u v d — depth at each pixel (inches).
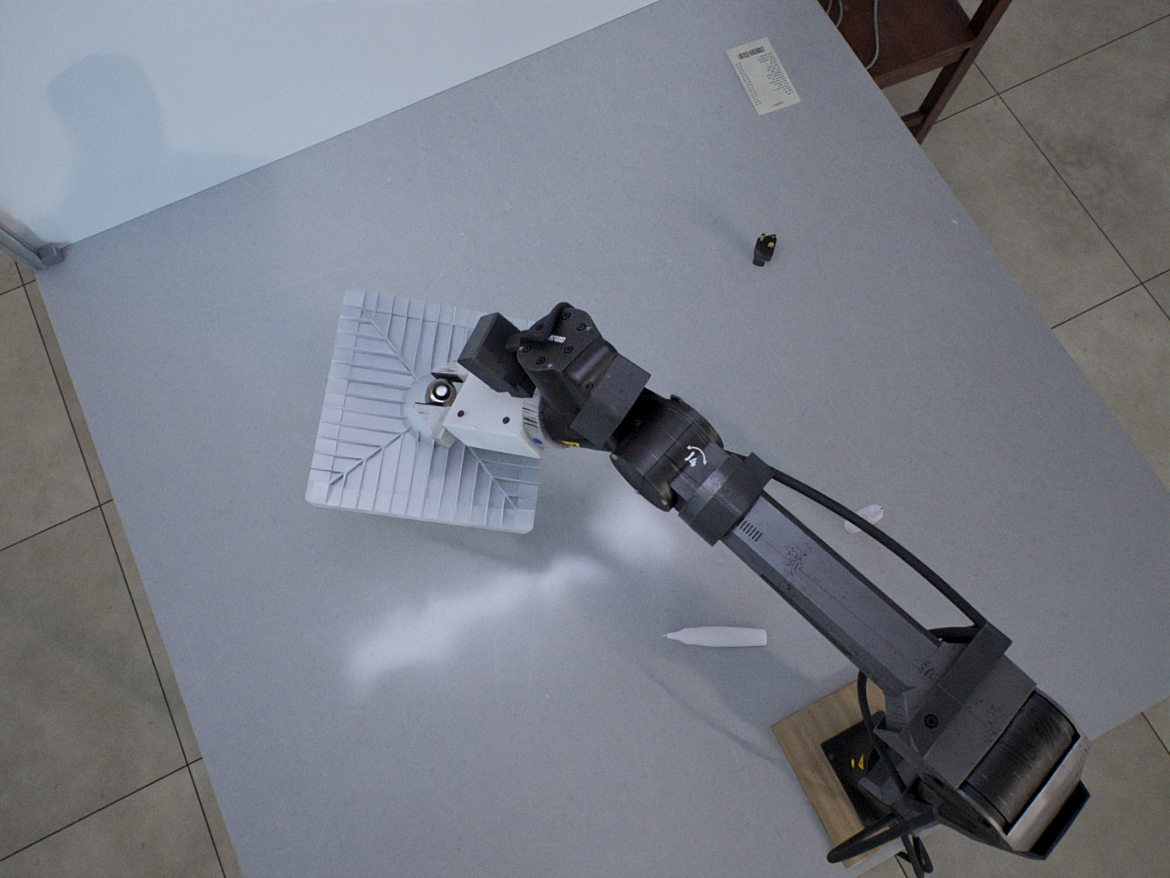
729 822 34.92
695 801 35.15
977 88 86.77
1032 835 20.33
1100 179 83.69
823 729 35.62
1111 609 37.38
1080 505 38.70
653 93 45.12
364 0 37.67
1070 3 89.73
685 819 34.96
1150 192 83.26
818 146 44.17
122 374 40.59
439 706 36.23
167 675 70.39
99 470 75.40
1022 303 41.59
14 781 68.12
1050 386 40.35
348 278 42.04
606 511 38.65
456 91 45.18
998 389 40.31
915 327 41.23
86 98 35.61
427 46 41.80
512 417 25.52
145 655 70.85
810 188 43.46
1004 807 19.32
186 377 40.55
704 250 42.45
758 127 44.51
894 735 19.76
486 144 44.24
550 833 34.81
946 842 66.71
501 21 42.63
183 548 38.20
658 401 22.78
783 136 44.35
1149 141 84.91
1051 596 37.54
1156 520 38.50
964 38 67.66
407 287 41.89
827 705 35.89
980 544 38.20
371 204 43.23
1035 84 86.88
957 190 83.39
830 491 38.90
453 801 35.17
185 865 66.33
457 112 44.80
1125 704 36.24
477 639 37.03
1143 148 84.68
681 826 34.88
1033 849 21.27
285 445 39.57
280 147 43.25
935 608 37.39
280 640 37.03
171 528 38.46
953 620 37.24
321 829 34.88
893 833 22.81
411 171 43.78
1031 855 20.86
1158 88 86.68
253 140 41.97
